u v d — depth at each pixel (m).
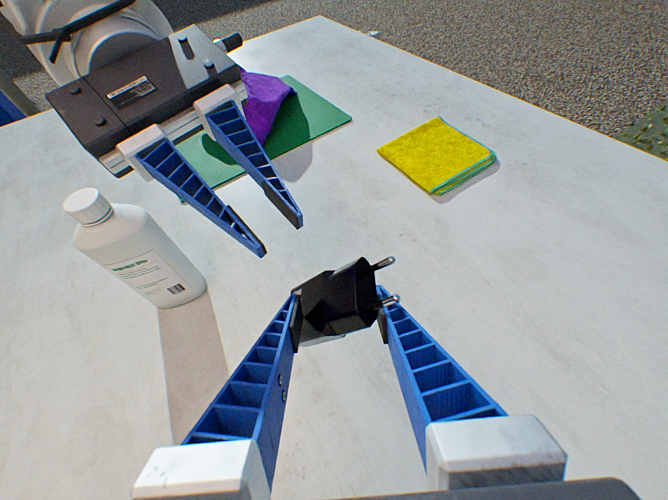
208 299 0.403
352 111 0.642
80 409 0.334
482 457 0.062
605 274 0.376
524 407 0.300
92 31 0.177
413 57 0.766
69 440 0.317
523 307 0.360
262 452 0.079
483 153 0.514
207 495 0.064
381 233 0.444
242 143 0.188
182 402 0.330
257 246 0.155
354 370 0.334
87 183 0.573
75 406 0.337
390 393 0.318
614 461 0.270
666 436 0.278
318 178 0.526
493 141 0.545
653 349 0.321
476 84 0.664
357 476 0.279
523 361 0.325
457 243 0.422
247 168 0.182
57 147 0.657
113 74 0.182
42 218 0.525
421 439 0.083
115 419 0.325
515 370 0.321
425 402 0.084
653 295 0.356
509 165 0.505
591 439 0.281
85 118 0.169
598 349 0.326
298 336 0.143
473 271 0.394
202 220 0.490
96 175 0.585
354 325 0.136
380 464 0.283
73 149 0.647
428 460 0.072
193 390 0.336
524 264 0.394
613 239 0.405
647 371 0.310
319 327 0.151
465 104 0.622
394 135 0.581
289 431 0.305
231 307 0.393
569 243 0.407
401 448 0.289
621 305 0.352
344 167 0.538
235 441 0.073
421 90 0.669
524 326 0.347
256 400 0.098
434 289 0.384
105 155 0.173
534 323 0.348
